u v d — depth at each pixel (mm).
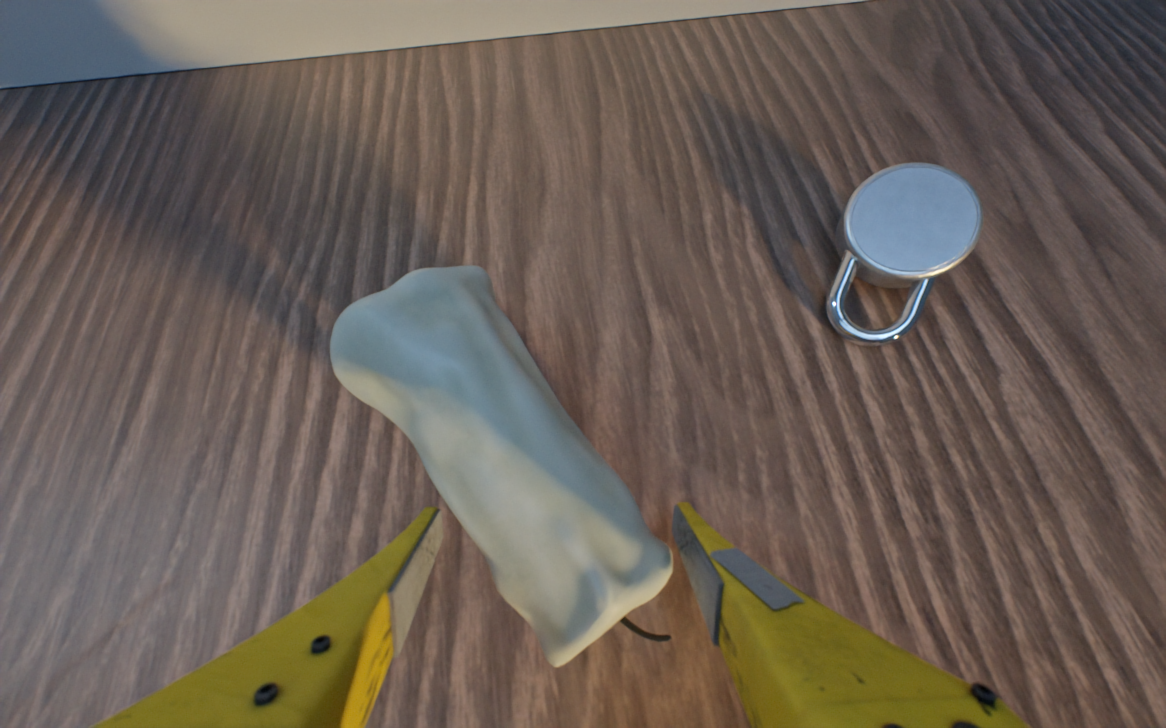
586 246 213
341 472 167
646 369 184
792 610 86
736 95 261
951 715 64
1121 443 168
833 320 186
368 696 83
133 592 150
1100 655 139
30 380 186
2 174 241
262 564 153
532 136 248
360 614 85
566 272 207
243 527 159
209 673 71
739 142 244
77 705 137
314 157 243
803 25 292
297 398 181
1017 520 156
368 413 177
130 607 148
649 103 259
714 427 173
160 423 177
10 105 267
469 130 251
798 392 179
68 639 144
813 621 83
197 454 171
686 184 230
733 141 244
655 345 189
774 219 219
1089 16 292
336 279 207
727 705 134
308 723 64
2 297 205
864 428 172
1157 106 252
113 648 143
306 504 162
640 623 144
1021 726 63
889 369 183
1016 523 156
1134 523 155
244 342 192
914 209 178
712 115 254
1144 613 143
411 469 167
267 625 145
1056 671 137
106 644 144
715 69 273
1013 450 167
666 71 272
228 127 255
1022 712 133
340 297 202
